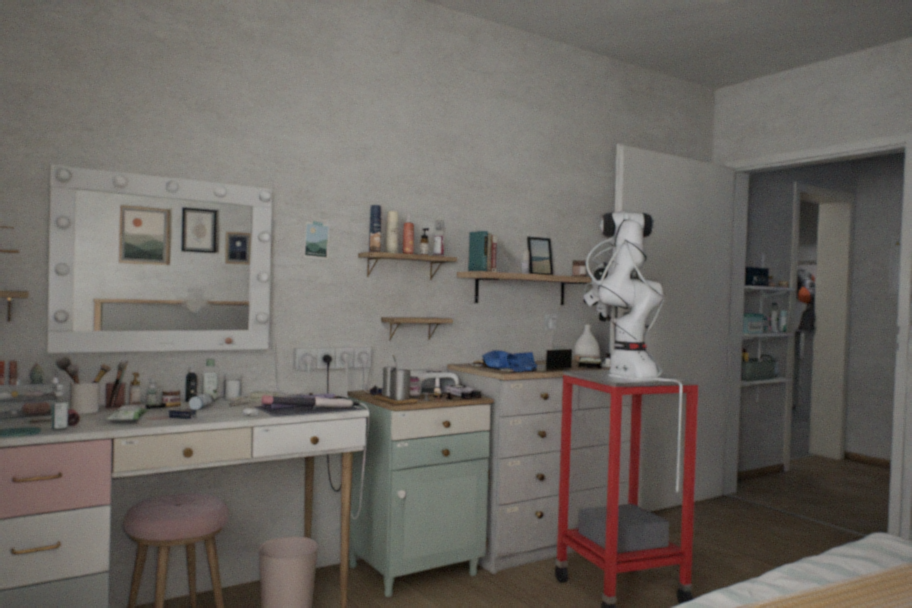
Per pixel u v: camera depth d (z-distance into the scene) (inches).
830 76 146.10
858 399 207.67
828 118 146.33
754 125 160.78
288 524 112.60
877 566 64.36
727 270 163.06
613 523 99.44
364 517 110.61
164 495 94.89
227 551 107.24
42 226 92.05
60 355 93.74
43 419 84.72
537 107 138.70
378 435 106.90
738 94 164.40
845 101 143.42
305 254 112.55
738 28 131.48
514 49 134.96
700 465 159.95
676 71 157.29
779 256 187.73
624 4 122.31
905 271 132.86
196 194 101.15
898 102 134.90
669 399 153.03
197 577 104.84
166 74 99.95
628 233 108.40
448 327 128.63
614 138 151.09
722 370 163.33
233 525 107.61
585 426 124.91
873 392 204.12
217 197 102.82
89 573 79.01
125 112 97.14
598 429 126.78
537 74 138.40
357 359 116.48
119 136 96.82
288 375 111.73
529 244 137.73
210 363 101.73
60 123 92.79
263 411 94.72
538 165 139.37
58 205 91.47
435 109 125.42
